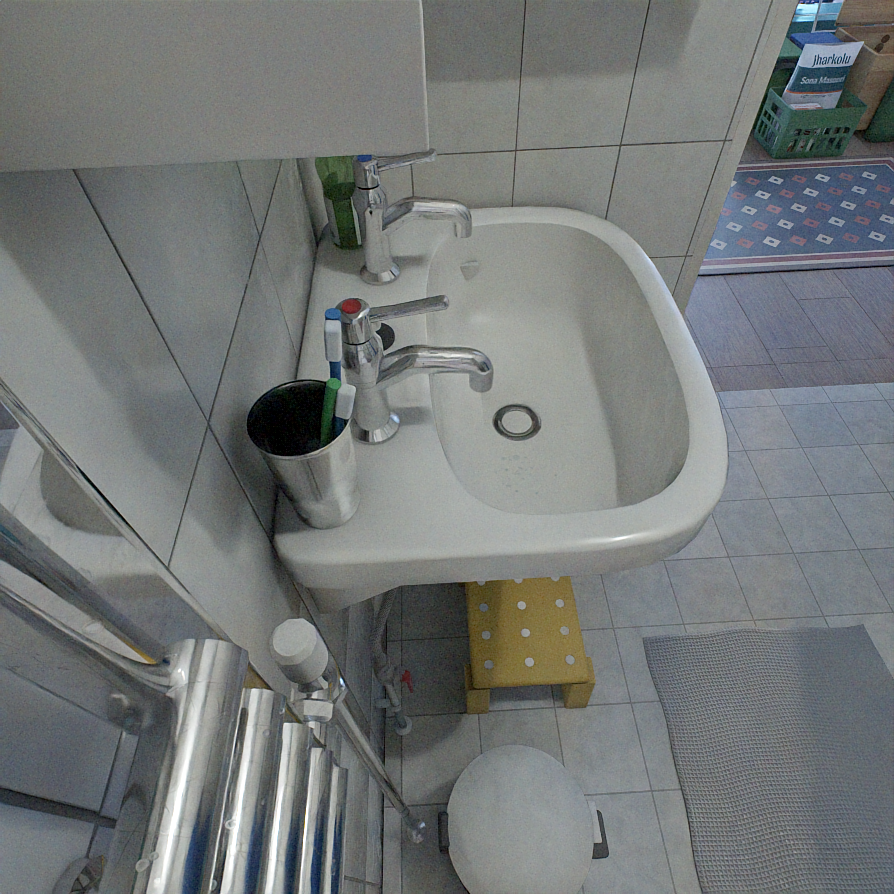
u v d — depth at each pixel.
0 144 0.164
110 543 0.111
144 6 0.141
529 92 1.025
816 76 2.380
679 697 1.146
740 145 1.116
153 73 0.152
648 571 1.319
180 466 0.306
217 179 0.383
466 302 0.784
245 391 0.415
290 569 0.451
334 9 0.143
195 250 0.341
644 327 0.629
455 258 0.739
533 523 0.449
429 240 0.699
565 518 0.451
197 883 0.118
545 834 0.786
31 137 0.162
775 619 1.242
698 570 1.317
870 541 1.352
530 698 1.154
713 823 1.015
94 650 0.111
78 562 0.101
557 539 0.439
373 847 0.898
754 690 1.151
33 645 0.103
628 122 1.073
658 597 1.279
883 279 1.971
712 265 2.036
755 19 0.956
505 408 0.710
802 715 1.120
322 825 0.229
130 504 0.255
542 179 1.150
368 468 0.486
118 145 0.165
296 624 0.291
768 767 1.067
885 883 0.957
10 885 0.176
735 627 1.232
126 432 0.255
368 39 0.148
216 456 0.355
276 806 0.193
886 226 2.162
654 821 1.020
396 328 0.598
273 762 0.170
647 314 0.621
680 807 1.032
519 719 1.130
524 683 1.041
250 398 0.426
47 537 0.094
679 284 1.364
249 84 0.155
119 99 0.156
